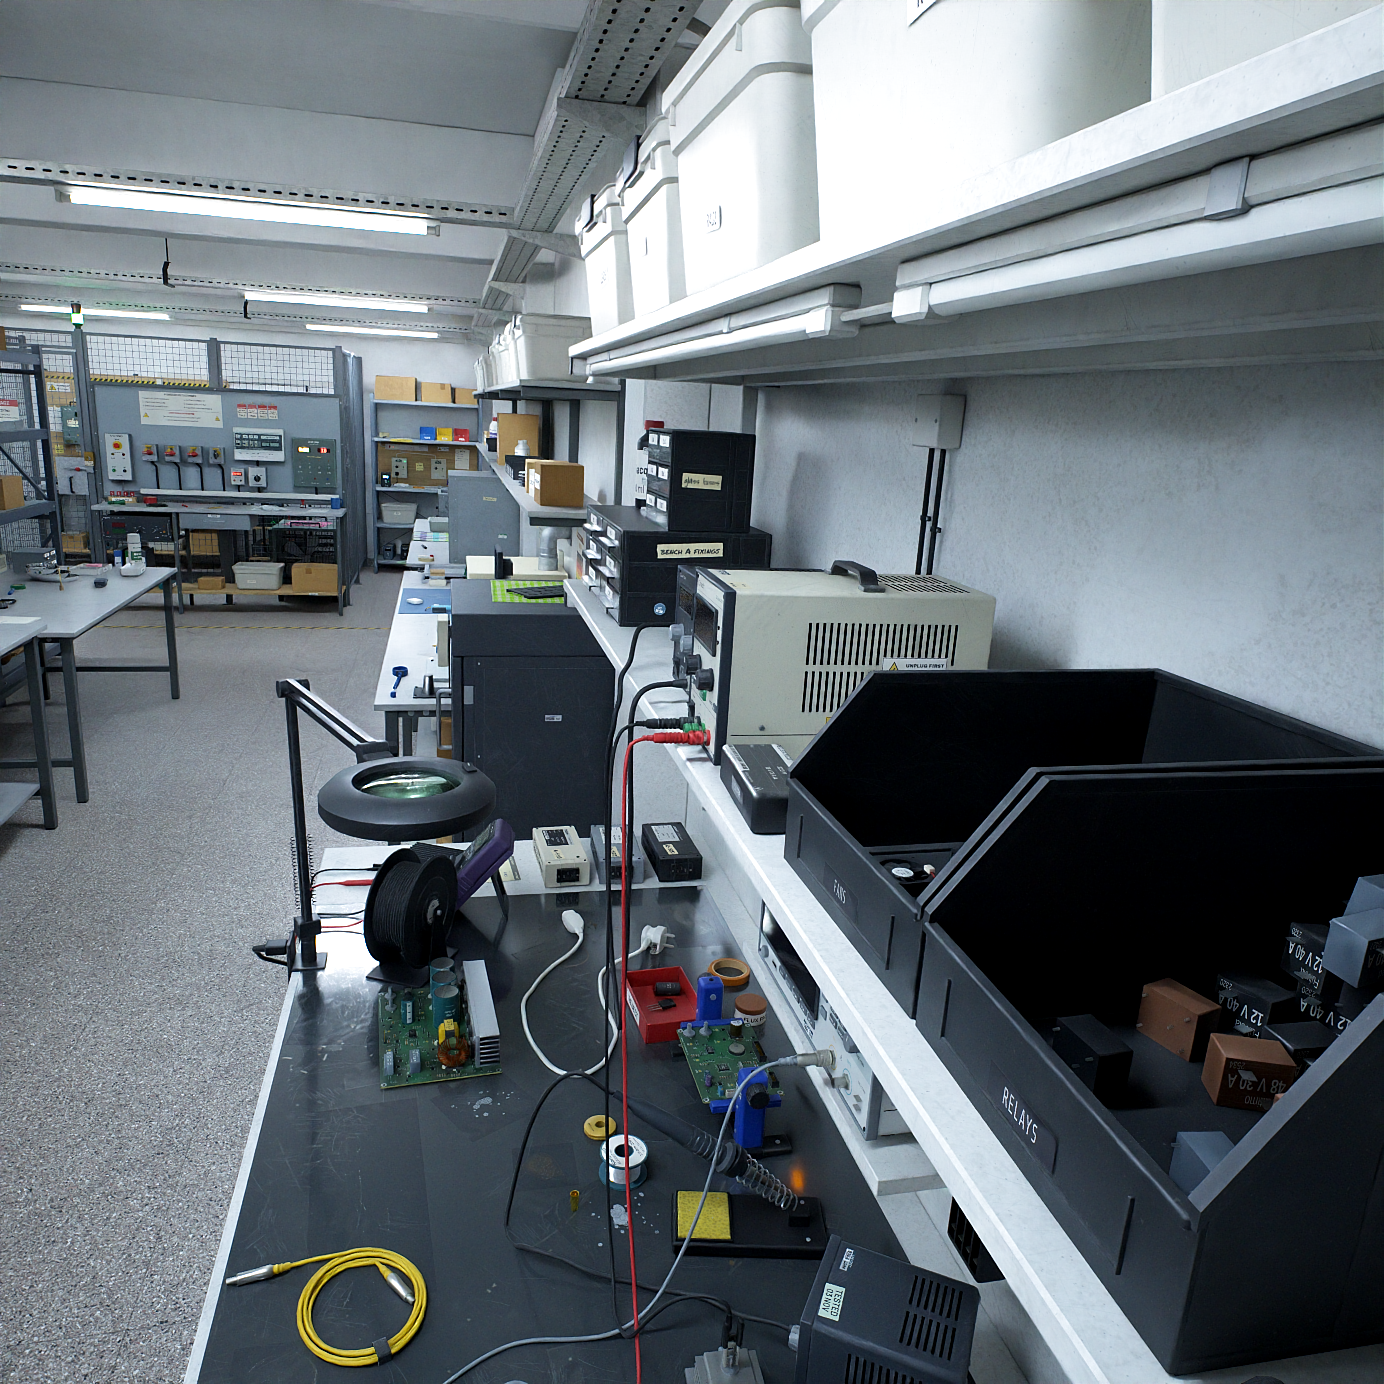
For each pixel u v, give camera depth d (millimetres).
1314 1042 499
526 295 5411
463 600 2732
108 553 10763
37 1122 2601
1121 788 529
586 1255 1044
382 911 1481
